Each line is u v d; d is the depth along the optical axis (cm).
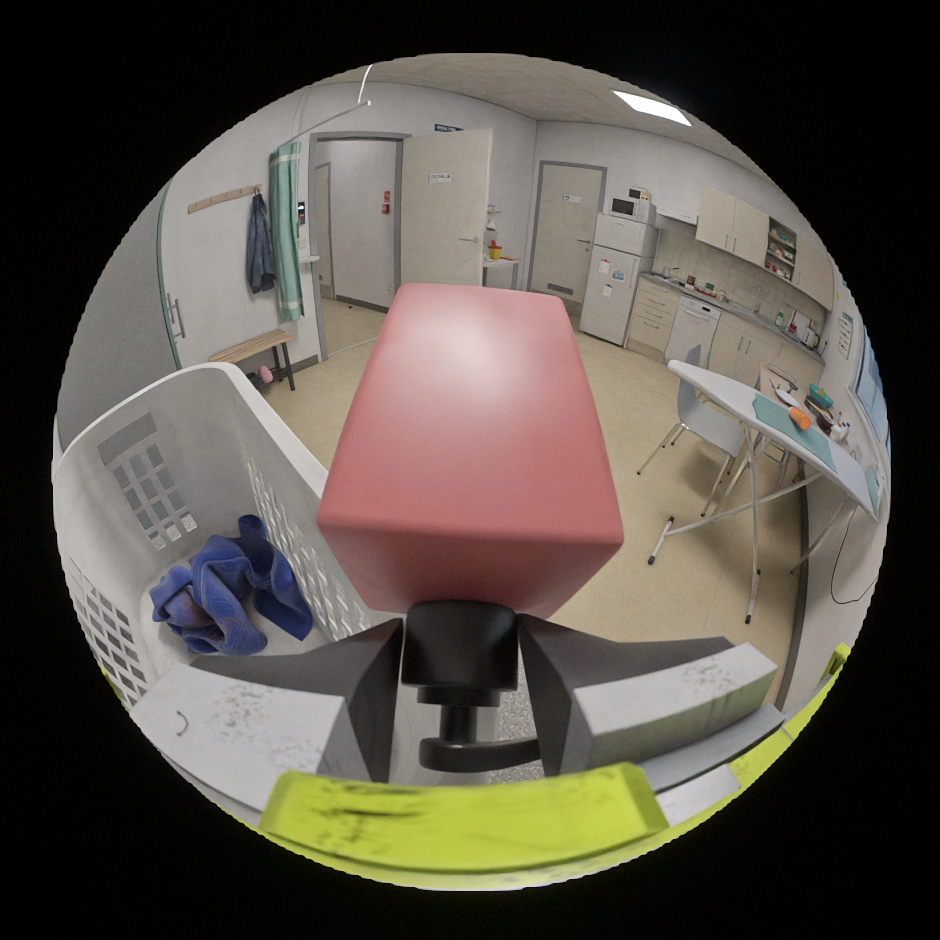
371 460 9.2
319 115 157.4
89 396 51.8
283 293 224.2
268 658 6.3
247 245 196.3
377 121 197.6
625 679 5.3
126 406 32.9
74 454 26.3
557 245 410.5
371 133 203.1
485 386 11.2
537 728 7.4
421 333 12.7
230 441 43.7
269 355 262.0
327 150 322.4
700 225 259.4
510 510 8.7
